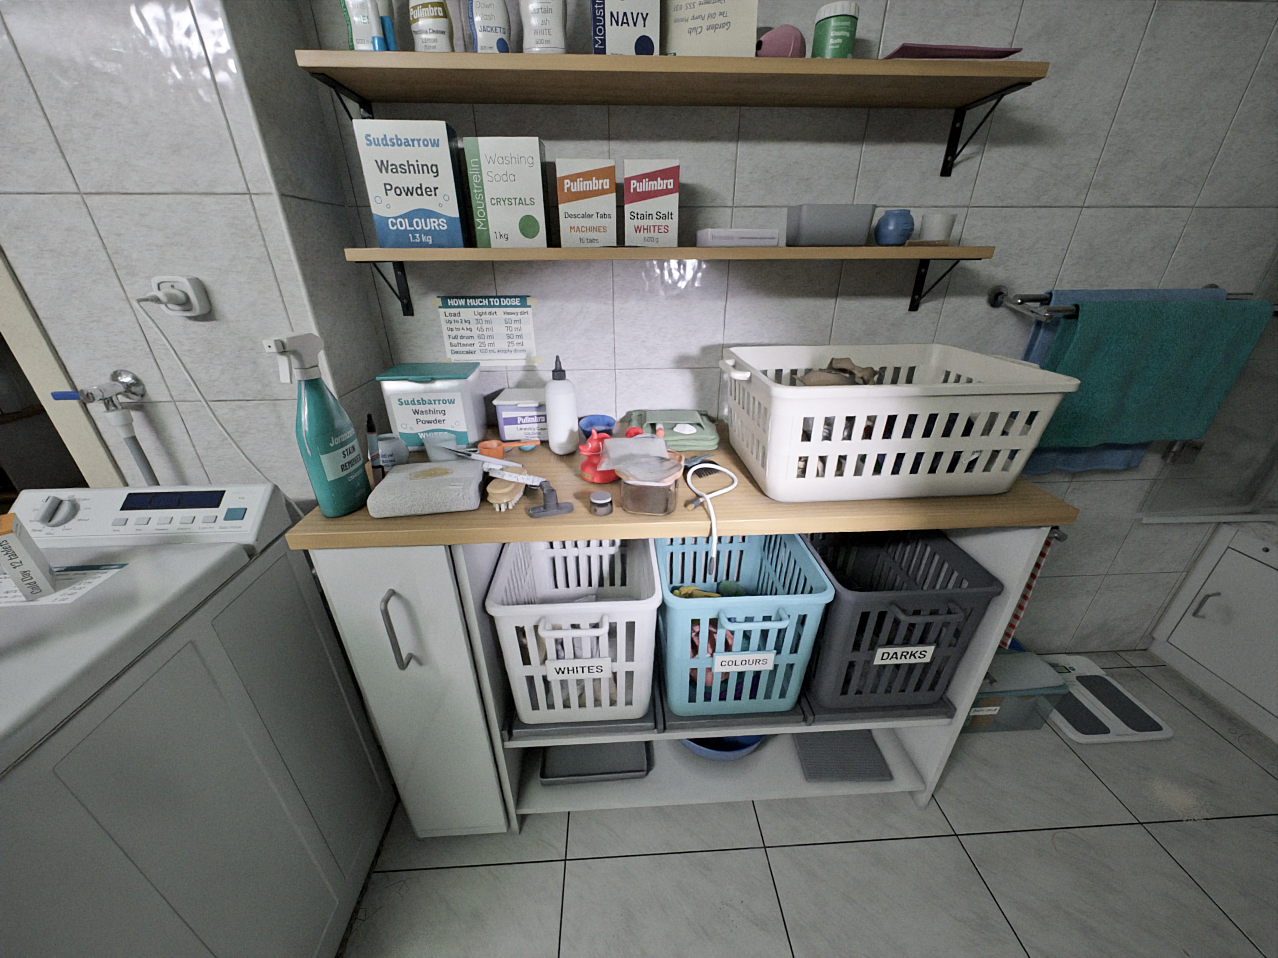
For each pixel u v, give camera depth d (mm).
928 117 935
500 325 1060
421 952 940
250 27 703
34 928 458
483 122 900
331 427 708
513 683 940
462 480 780
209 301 813
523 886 1037
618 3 755
